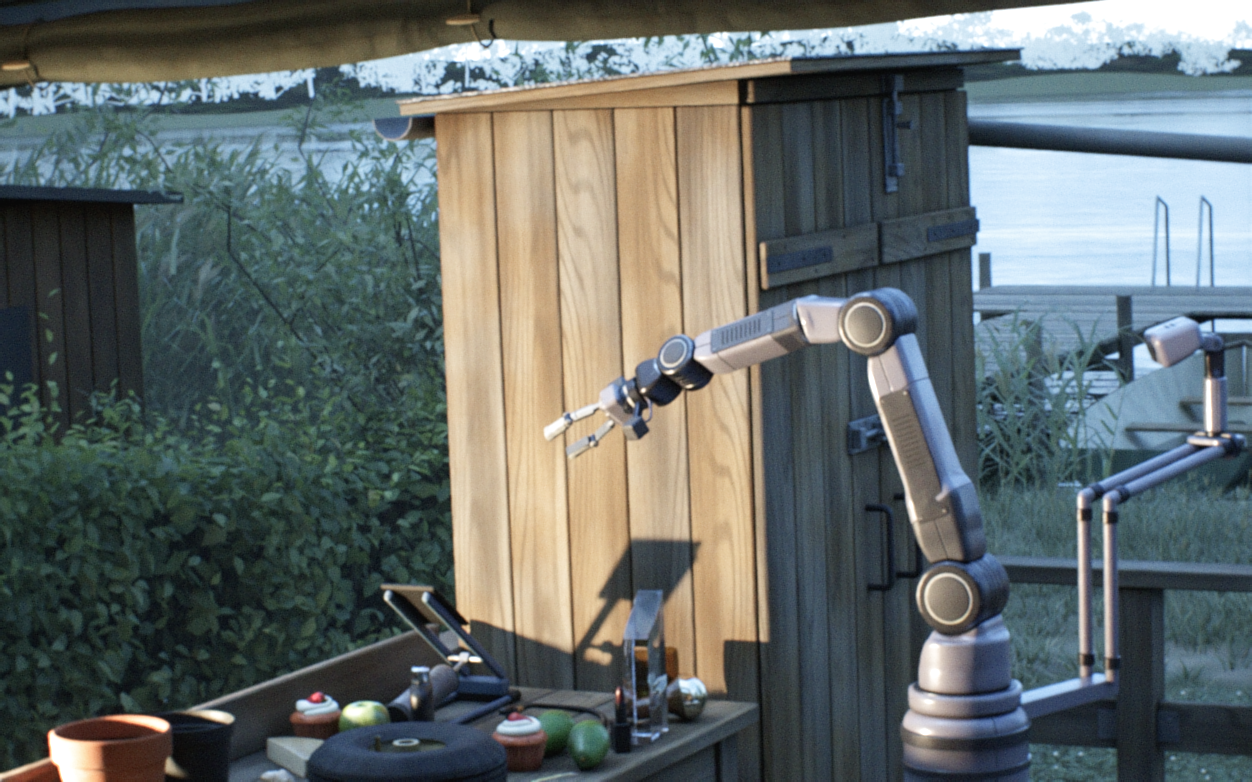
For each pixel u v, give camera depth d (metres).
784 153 4.551
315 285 9.043
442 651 4.477
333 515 8.286
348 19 3.137
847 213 4.767
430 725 4.011
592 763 4.059
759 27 2.955
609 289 4.579
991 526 14.857
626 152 4.540
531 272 4.637
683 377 3.952
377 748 3.933
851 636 4.809
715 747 4.388
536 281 4.635
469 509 4.736
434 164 9.182
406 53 3.146
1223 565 5.201
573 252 4.600
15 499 7.218
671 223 4.519
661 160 4.515
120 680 7.898
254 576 8.157
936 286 5.110
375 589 8.594
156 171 8.942
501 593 4.727
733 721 4.375
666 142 4.507
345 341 9.617
